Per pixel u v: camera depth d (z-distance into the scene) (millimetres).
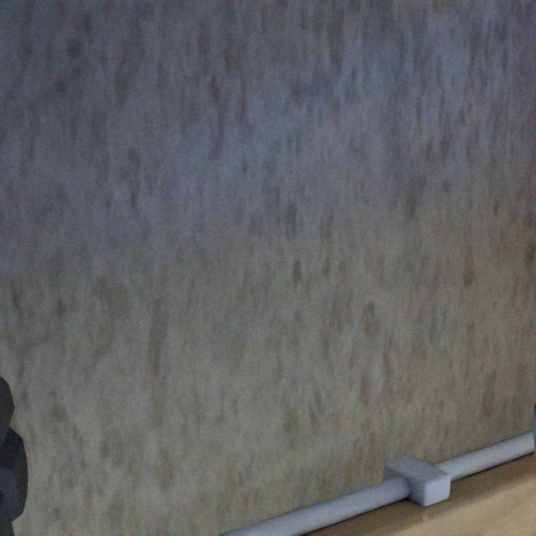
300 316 224
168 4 190
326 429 235
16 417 187
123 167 191
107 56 184
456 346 256
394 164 232
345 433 239
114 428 201
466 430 265
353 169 225
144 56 189
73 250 188
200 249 205
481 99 245
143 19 187
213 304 209
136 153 192
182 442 211
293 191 216
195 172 201
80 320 192
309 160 217
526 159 259
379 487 219
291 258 219
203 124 199
